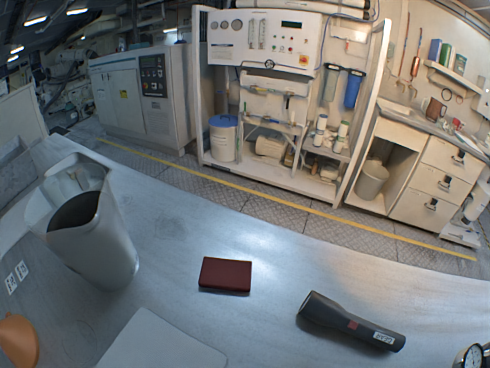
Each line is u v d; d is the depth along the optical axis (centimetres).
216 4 169.2
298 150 159.9
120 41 202.9
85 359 12.7
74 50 305.2
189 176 186.2
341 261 28.3
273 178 175.1
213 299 23.4
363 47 124.3
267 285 25.4
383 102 133.9
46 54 364.7
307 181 174.0
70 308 17.7
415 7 83.3
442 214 114.7
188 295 23.5
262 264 28.1
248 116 159.9
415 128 100.0
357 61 133.3
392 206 138.8
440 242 124.7
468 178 90.1
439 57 87.3
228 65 157.8
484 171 110.8
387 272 25.9
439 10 71.2
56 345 12.3
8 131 50.2
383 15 103.1
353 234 138.9
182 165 199.8
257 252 29.7
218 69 214.2
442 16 72.9
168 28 386.0
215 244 30.5
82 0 136.2
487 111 81.5
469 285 19.3
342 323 18.3
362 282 25.1
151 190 39.3
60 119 333.3
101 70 183.5
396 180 138.7
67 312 17.0
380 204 152.2
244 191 173.6
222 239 31.3
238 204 160.9
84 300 19.5
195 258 28.2
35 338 10.9
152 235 30.7
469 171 87.6
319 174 180.9
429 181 109.9
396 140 110.8
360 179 151.5
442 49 86.2
